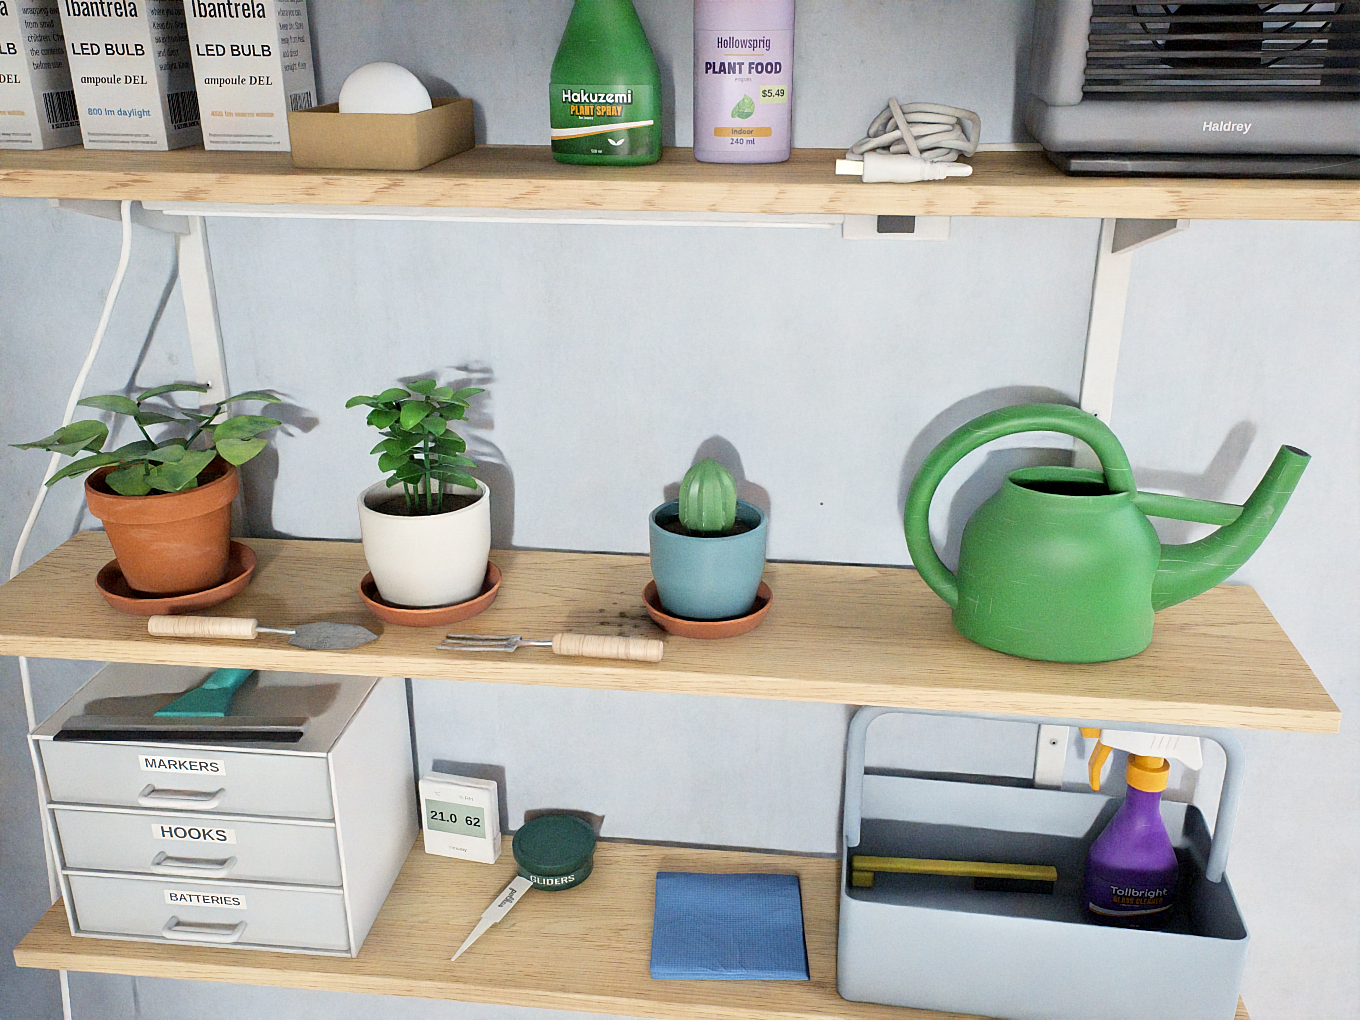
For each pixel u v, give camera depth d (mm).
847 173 755
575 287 1008
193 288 1034
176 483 928
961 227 956
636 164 826
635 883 1136
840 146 944
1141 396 988
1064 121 760
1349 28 793
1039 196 740
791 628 951
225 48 884
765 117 829
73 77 895
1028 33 901
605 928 1082
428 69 958
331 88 972
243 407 1082
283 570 1049
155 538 955
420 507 980
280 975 1039
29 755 1250
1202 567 887
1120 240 910
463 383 1050
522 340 1030
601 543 1091
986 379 997
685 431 1043
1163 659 907
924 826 1131
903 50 914
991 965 966
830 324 995
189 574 981
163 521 944
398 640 934
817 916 1096
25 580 1032
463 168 821
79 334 1074
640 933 1076
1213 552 885
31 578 1036
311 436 1085
